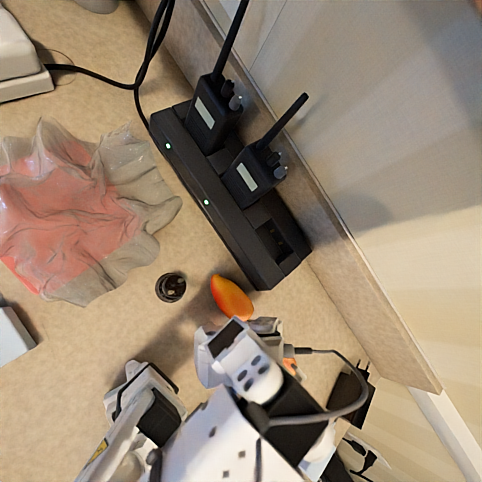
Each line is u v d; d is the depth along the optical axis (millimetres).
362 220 342
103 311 313
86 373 295
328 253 399
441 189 252
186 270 364
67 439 278
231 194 366
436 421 433
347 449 930
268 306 407
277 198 397
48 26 347
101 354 305
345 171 320
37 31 340
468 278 280
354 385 398
